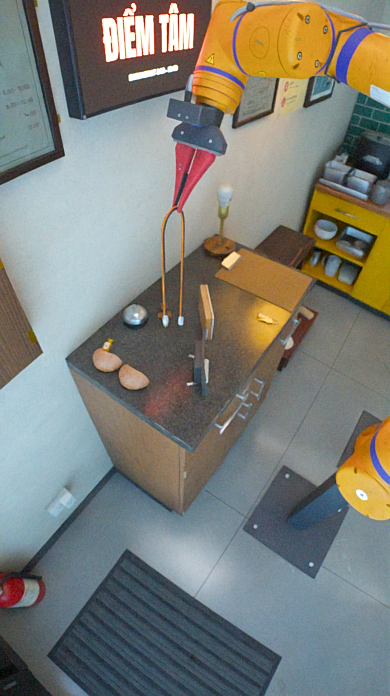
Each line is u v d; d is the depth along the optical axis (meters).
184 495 1.329
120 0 0.529
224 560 1.607
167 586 1.517
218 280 1.267
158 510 1.745
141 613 1.438
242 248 1.401
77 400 1.200
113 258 0.990
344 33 0.467
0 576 1.197
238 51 0.485
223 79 0.529
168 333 1.099
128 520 1.704
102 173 0.783
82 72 0.554
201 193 1.204
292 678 1.301
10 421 0.941
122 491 1.795
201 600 1.490
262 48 0.451
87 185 0.766
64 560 1.560
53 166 0.662
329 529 1.696
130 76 0.642
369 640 1.390
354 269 2.834
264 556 1.623
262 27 0.436
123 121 0.746
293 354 2.309
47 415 1.086
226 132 1.124
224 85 0.535
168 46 0.673
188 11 0.660
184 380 0.995
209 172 1.173
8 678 1.103
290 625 1.432
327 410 2.157
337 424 2.098
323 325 2.614
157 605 1.466
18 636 1.342
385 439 0.653
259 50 0.457
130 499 1.772
